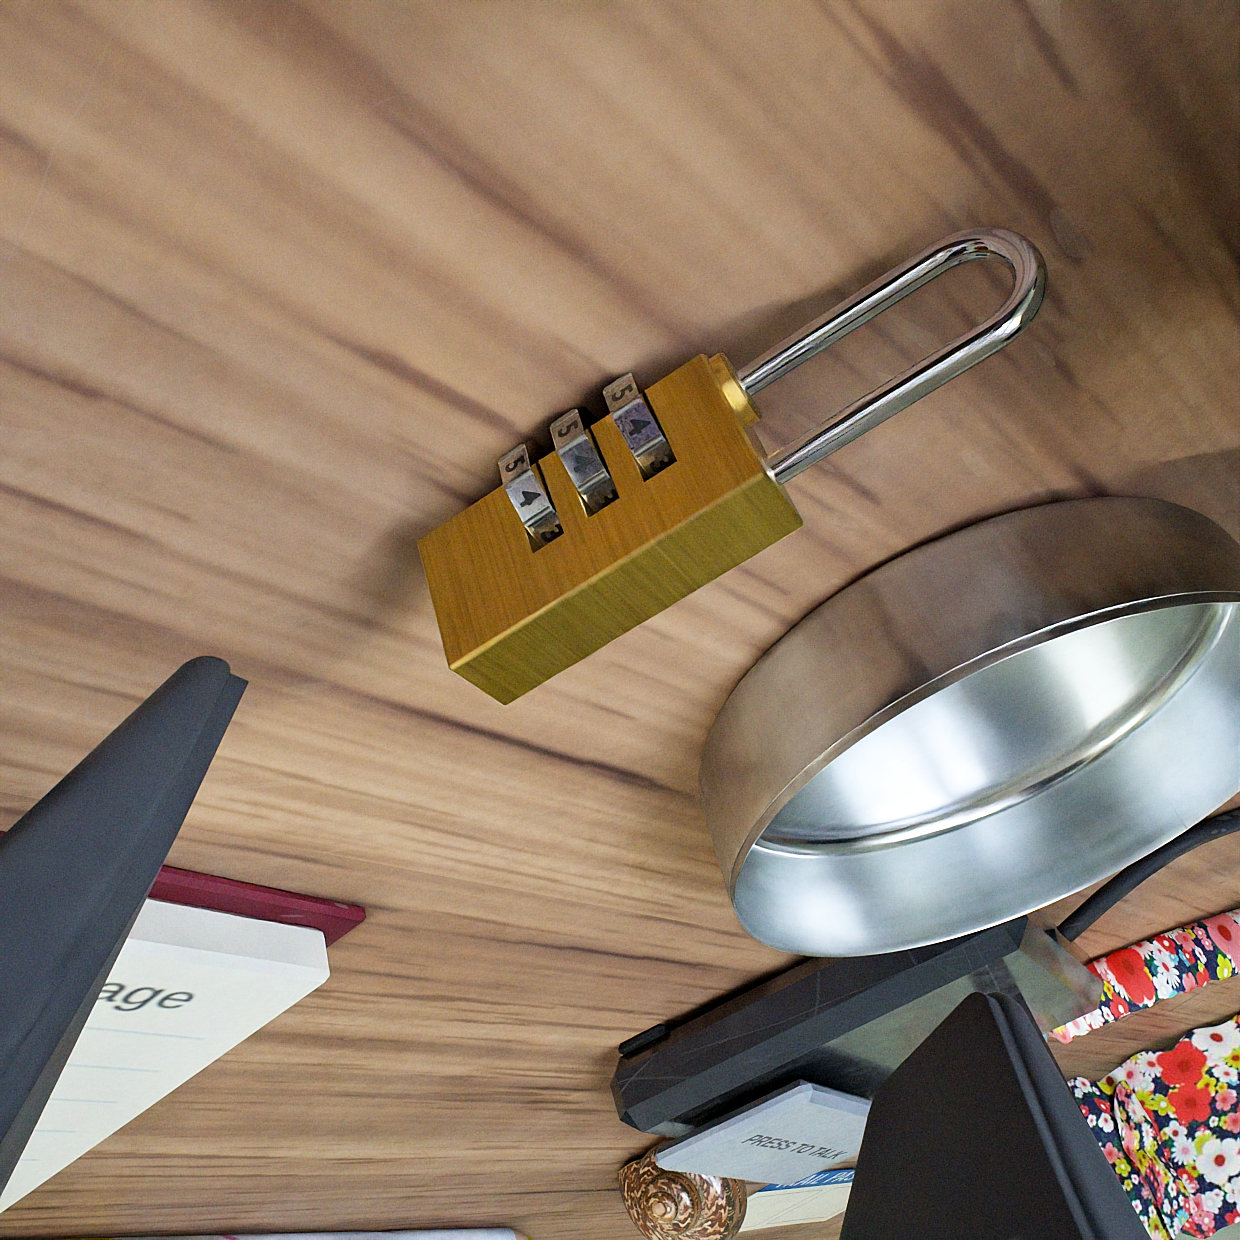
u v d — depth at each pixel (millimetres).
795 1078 289
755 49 107
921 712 210
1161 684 226
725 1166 300
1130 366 155
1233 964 346
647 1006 286
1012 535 165
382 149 104
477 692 169
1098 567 160
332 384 122
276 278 111
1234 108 127
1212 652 215
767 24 105
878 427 150
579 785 197
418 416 128
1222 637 212
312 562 141
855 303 122
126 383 115
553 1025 278
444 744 177
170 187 102
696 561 120
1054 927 294
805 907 226
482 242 114
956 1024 73
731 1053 279
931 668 157
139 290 108
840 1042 276
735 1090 283
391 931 219
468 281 117
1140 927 350
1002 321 112
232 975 187
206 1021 196
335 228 109
